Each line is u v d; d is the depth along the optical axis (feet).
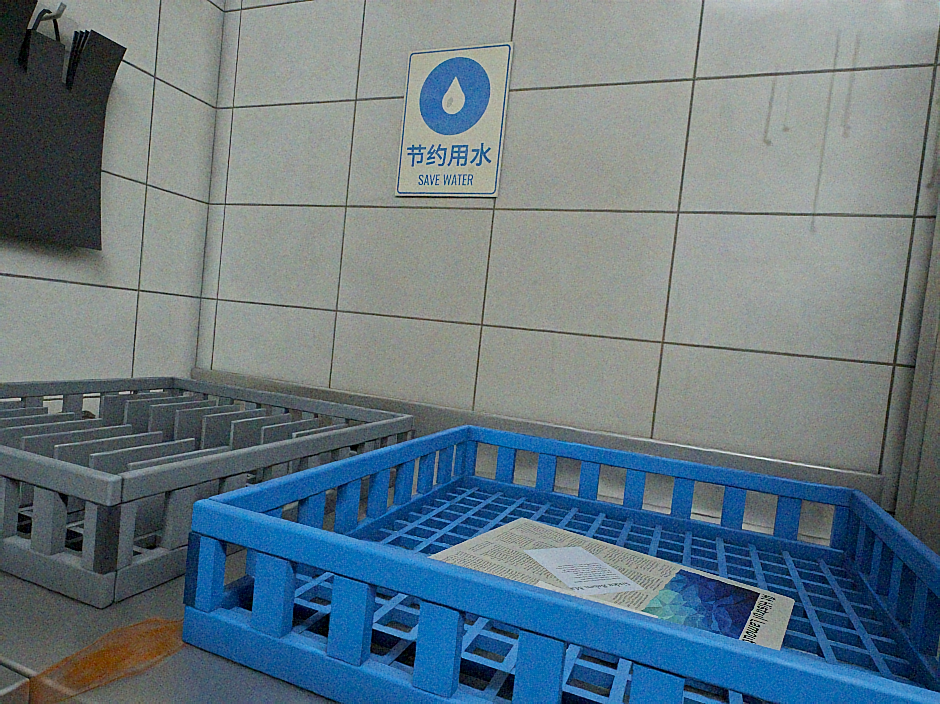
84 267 3.323
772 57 2.773
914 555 1.549
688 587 1.830
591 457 2.573
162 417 2.796
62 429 2.193
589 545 2.121
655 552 2.124
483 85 3.301
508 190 3.265
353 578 1.160
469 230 3.353
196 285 4.062
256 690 1.192
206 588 1.302
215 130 4.054
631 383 3.023
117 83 3.380
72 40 3.106
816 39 2.705
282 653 1.224
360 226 3.624
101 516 1.426
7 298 2.976
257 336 3.927
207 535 1.301
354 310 3.643
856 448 2.655
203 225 4.059
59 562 1.484
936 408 2.161
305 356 3.783
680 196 2.933
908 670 1.488
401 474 2.219
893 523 1.766
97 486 1.431
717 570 2.074
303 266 3.784
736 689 0.902
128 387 3.218
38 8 2.939
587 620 0.987
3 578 1.541
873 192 2.626
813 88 2.711
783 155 2.758
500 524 2.266
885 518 1.822
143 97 3.539
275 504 1.529
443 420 3.369
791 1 2.742
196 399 3.433
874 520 1.904
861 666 1.544
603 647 0.977
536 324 3.209
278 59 3.850
